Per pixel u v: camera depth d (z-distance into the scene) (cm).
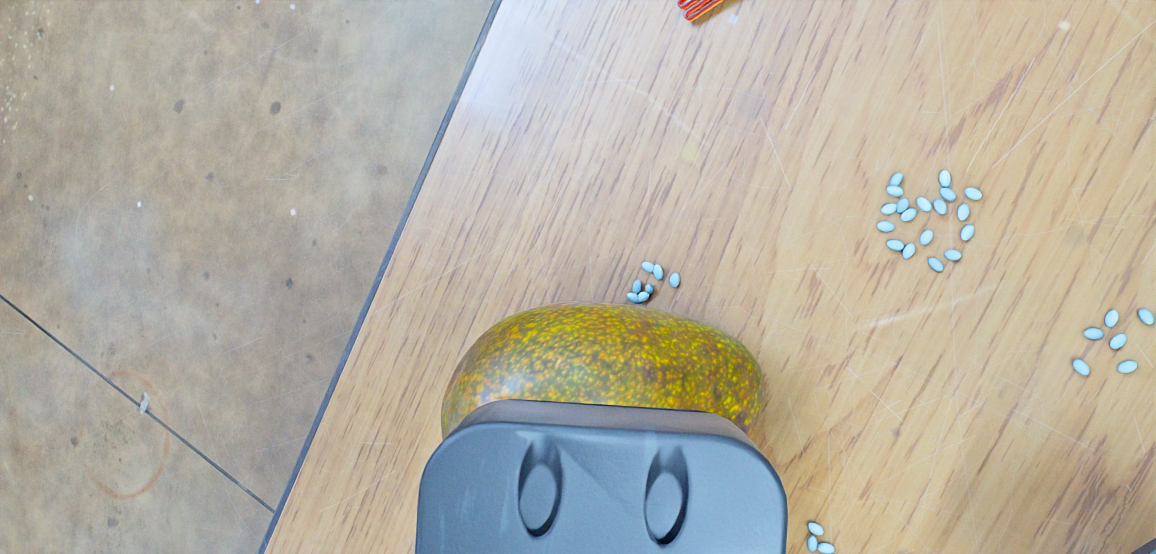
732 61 35.5
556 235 38.2
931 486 32.3
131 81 153.0
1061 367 30.8
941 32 32.6
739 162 35.3
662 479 13.9
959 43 32.3
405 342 40.9
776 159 34.7
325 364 136.1
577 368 30.0
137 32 152.8
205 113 146.5
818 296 34.0
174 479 146.9
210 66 146.4
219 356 144.0
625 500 13.8
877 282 33.2
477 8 127.7
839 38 33.9
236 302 143.0
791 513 34.1
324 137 137.3
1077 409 30.6
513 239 39.0
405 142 131.7
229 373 143.1
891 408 32.9
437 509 13.8
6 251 163.8
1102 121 30.5
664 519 13.9
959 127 32.2
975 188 32.0
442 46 129.7
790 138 34.5
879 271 33.2
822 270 33.9
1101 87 30.6
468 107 40.0
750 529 13.7
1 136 165.2
